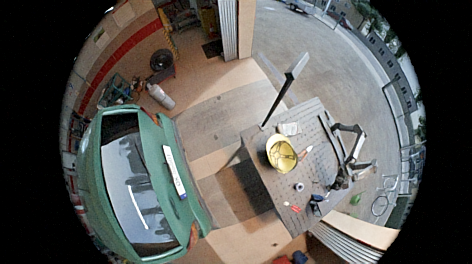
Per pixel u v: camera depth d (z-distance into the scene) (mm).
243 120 1822
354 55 2858
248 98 1915
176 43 2403
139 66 1617
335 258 595
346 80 2212
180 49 2298
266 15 2999
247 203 1532
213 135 1758
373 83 2479
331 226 1019
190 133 1759
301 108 1010
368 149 1740
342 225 842
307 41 2540
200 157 1677
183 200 835
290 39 2476
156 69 1898
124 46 868
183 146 1738
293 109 1004
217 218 1460
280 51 2272
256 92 1947
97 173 248
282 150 889
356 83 2247
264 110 1869
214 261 1198
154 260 237
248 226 1436
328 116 976
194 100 1897
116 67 1095
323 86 2064
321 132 959
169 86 1981
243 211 1500
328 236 877
